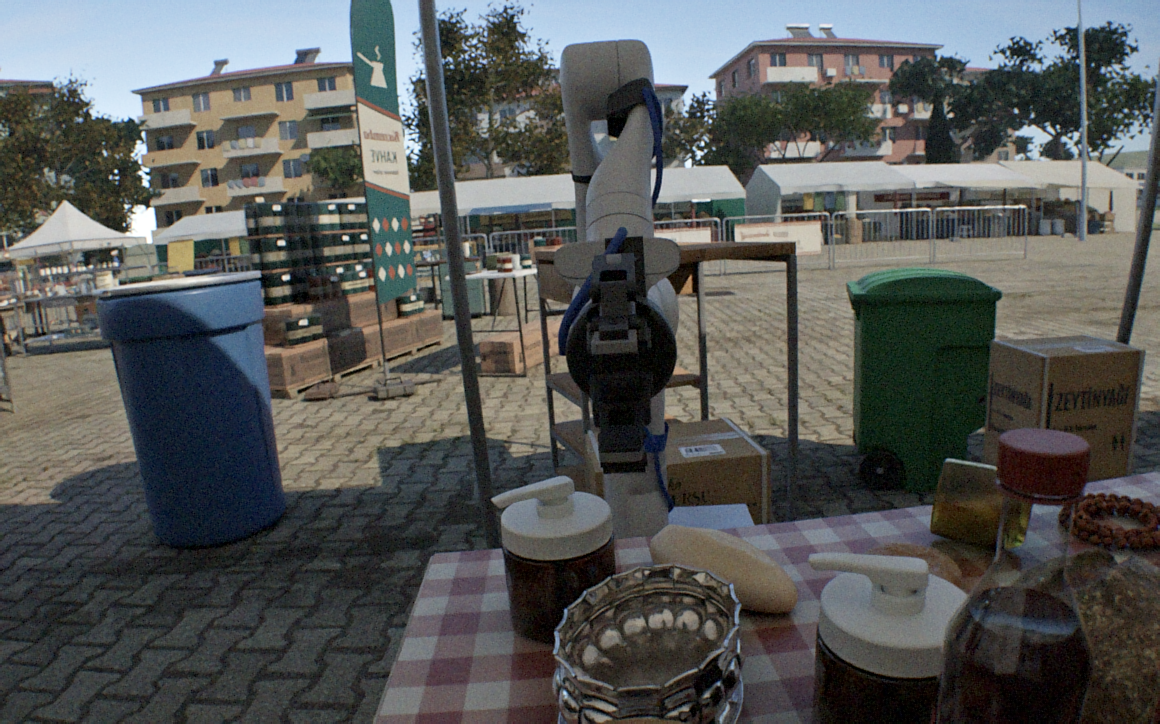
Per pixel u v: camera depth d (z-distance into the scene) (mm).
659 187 724
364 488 2931
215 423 2329
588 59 735
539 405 4159
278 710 1492
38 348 9402
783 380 4357
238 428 2399
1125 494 676
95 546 2417
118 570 2216
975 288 2275
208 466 2329
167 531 2358
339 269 5836
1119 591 364
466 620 560
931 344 2351
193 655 1712
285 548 2369
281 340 5068
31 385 6160
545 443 3413
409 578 2116
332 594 2031
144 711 1473
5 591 2048
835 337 5737
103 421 4464
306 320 4940
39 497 2972
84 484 3145
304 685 1586
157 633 1818
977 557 589
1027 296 7546
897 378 2414
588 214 684
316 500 2817
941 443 2437
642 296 473
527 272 4910
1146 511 597
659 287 597
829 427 3330
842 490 2555
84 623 1869
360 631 1822
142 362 2195
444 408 4237
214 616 1913
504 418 3919
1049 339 1750
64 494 3007
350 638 1789
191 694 1548
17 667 1620
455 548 2310
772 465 2881
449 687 473
